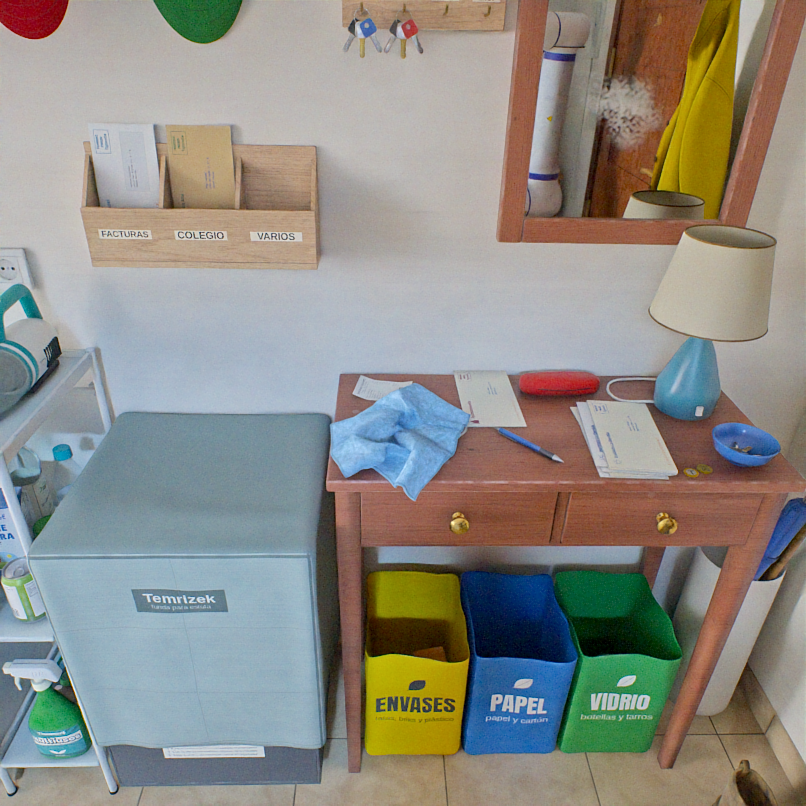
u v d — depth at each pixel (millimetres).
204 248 1146
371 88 1094
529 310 1303
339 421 1180
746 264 1031
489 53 1073
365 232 1216
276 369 1354
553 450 1114
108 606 1079
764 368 1383
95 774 1452
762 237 1105
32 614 1175
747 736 1566
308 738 1247
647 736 1484
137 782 1355
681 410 1195
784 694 1504
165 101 1096
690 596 1510
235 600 1079
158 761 1320
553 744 1494
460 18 1034
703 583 1459
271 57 1067
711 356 1165
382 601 1596
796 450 1467
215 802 1406
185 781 1358
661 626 1480
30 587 1151
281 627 1110
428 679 1364
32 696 1484
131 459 1239
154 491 1159
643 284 1282
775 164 1173
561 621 1469
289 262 1163
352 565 1143
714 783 1466
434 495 1066
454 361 1356
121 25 1039
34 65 1064
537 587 1575
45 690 1278
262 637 1120
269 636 1119
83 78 1075
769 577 1393
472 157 1154
